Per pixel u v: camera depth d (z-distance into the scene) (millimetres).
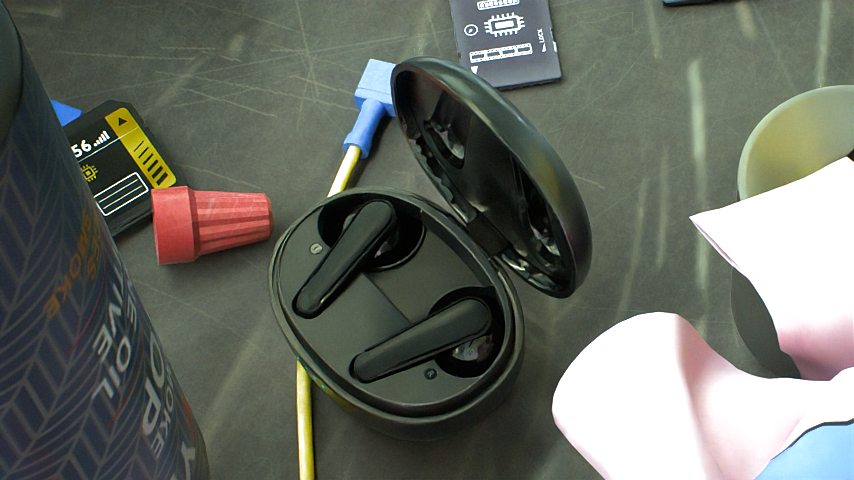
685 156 475
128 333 334
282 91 488
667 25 495
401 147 479
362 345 424
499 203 429
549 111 483
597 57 490
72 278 305
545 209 422
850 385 344
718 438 379
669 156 476
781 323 387
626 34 494
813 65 487
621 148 477
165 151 481
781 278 390
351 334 425
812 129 422
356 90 480
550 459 438
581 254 406
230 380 450
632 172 474
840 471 337
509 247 439
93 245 313
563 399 382
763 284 388
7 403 308
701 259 461
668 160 475
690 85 485
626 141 478
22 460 324
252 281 462
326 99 487
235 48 495
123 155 474
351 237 433
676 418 358
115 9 503
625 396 365
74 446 330
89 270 312
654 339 374
